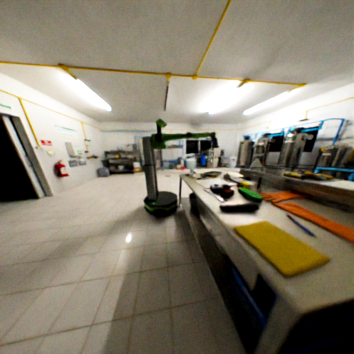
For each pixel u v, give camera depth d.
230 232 0.364
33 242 1.010
